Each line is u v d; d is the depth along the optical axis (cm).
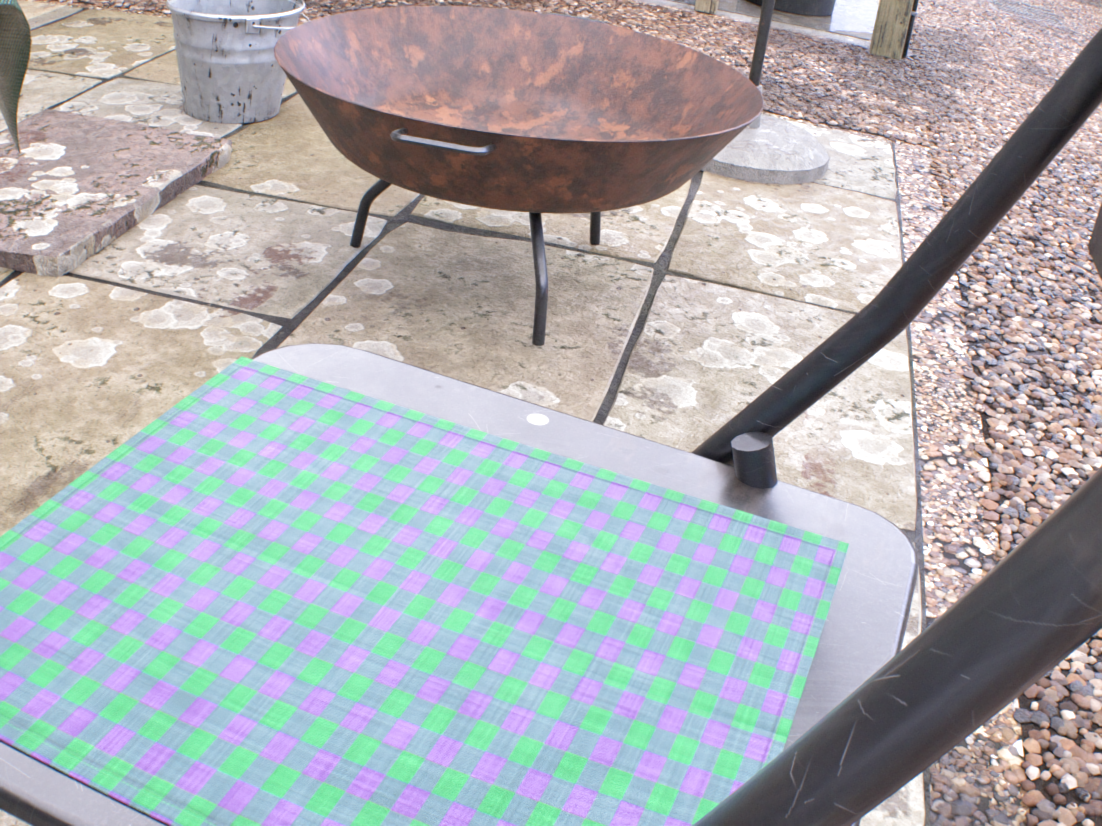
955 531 146.5
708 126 184.0
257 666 47.5
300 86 156.1
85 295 170.2
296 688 46.8
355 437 62.8
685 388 168.3
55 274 173.9
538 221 170.0
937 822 104.8
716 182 244.8
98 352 156.9
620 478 62.7
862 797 24.1
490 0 369.8
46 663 45.7
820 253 218.7
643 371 170.9
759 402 64.5
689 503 61.5
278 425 62.9
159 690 45.5
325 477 59.4
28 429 139.4
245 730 44.4
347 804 42.1
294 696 46.4
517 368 167.2
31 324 161.1
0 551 51.0
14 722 42.7
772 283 203.7
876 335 59.9
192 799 41.1
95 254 182.3
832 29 403.0
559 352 172.8
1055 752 113.5
